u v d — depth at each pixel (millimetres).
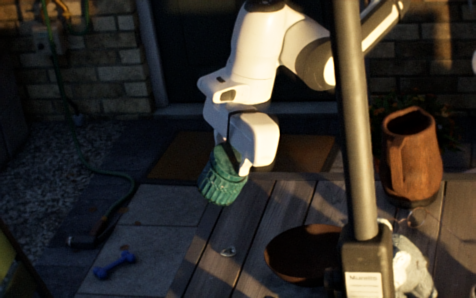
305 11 3964
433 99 3302
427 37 3814
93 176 3910
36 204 3786
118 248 3449
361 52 1210
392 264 1372
